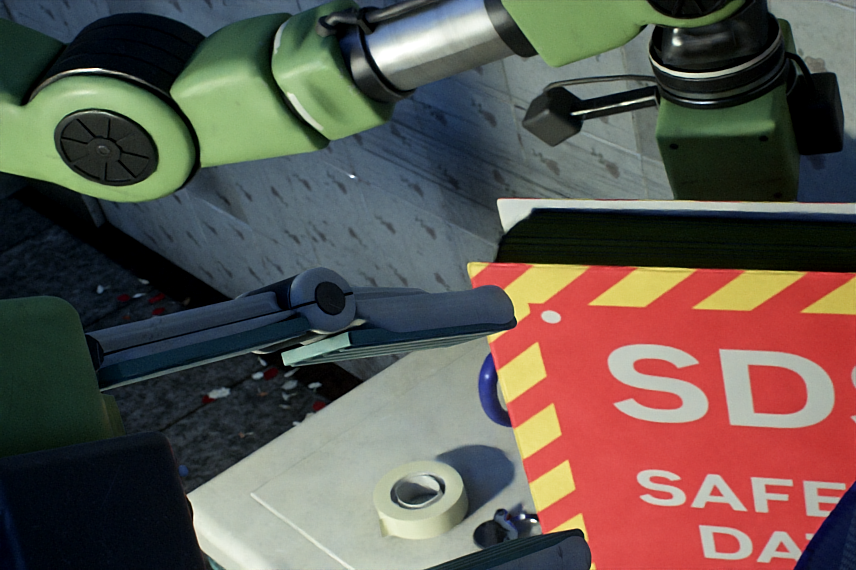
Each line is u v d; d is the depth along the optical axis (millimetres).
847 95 1122
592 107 848
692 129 787
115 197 885
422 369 1133
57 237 2631
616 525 828
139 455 273
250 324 351
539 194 1527
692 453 772
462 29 788
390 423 1091
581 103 855
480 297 406
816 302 681
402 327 383
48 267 2565
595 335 731
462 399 1097
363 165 1778
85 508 263
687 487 791
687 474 784
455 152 1601
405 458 1061
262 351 381
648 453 780
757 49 765
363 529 1016
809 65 1133
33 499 257
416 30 797
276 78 819
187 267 2469
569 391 763
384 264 1904
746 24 761
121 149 854
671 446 772
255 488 1068
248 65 819
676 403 749
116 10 2043
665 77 793
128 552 266
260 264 2218
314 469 1068
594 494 814
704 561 830
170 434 2183
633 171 1382
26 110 856
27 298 296
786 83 802
